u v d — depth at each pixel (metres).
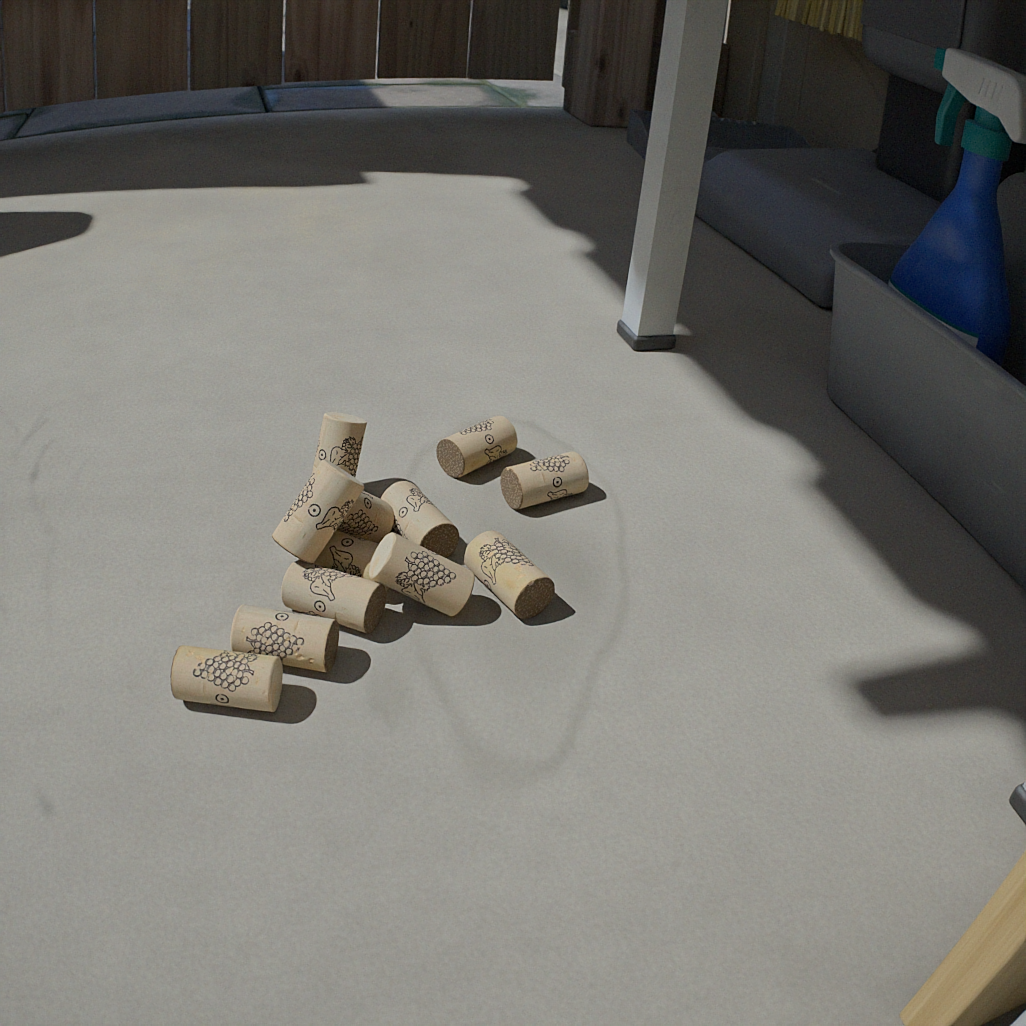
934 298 0.586
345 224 0.939
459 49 1.385
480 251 0.894
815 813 0.383
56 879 0.327
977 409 0.531
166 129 1.278
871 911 0.341
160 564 0.489
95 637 0.440
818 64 1.284
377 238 0.909
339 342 0.715
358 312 0.762
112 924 0.315
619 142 1.318
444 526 0.497
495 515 0.546
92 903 0.321
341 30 1.318
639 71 1.354
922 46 0.843
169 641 0.443
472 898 0.343
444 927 0.331
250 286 0.796
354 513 0.484
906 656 0.468
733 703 0.436
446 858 0.357
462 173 1.118
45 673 0.416
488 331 0.747
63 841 0.342
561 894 0.347
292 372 0.672
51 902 0.318
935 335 0.556
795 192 0.925
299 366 0.680
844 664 0.461
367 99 1.472
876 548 0.545
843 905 0.344
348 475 0.463
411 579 0.452
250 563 0.496
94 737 0.389
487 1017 0.301
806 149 1.061
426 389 0.662
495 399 0.657
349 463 0.531
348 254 0.869
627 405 0.664
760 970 0.320
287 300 0.775
